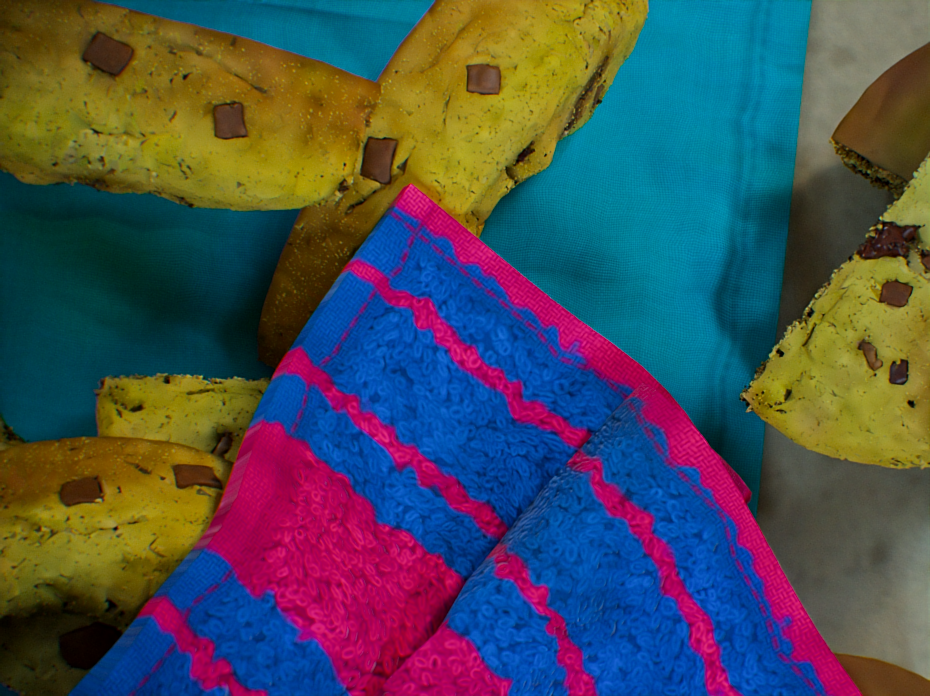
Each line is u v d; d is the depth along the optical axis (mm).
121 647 374
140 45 406
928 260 434
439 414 422
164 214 471
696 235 472
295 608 390
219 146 410
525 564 403
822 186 477
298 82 415
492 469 424
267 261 469
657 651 414
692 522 413
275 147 415
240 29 481
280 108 414
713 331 467
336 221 433
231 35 409
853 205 476
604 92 466
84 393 462
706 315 468
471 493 422
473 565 419
